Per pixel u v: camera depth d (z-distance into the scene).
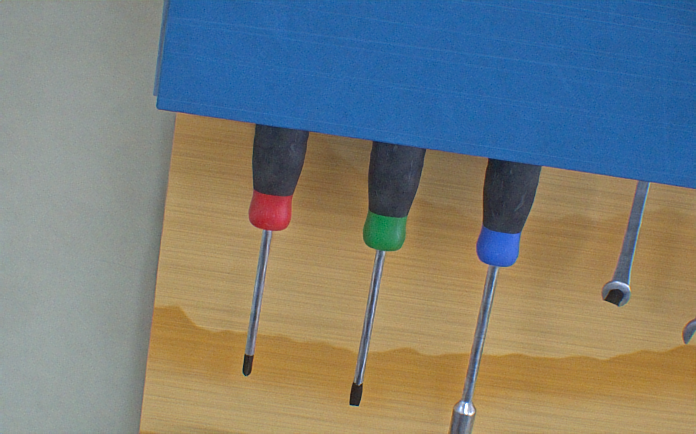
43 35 1.150
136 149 1.186
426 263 1.175
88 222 1.211
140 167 1.192
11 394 1.276
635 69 0.828
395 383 1.217
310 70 0.832
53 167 1.193
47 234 1.216
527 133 0.844
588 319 1.192
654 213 1.155
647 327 1.194
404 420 1.231
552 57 0.826
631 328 1.194
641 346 1.201
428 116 0.841
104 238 1.217
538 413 1.226
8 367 1.265
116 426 1.286
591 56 0.826
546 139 0.845
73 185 1.199
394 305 1.190
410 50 0.826
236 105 0.841
